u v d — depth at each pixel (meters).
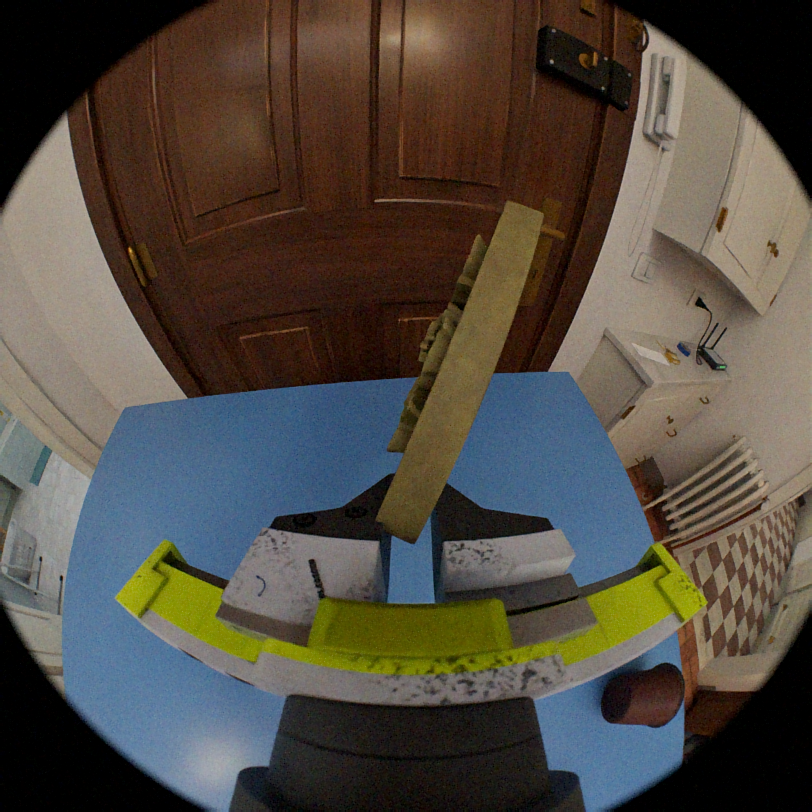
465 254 0.418
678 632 0.461
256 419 0.408
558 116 0.189
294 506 0.314
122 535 0.223
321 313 0.490
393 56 0.129
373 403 0.438
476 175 0.301
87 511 0.220
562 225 0.362
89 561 0.162
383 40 0.102
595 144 0.214
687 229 0.232
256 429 0.394
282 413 0.418
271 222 0.320
